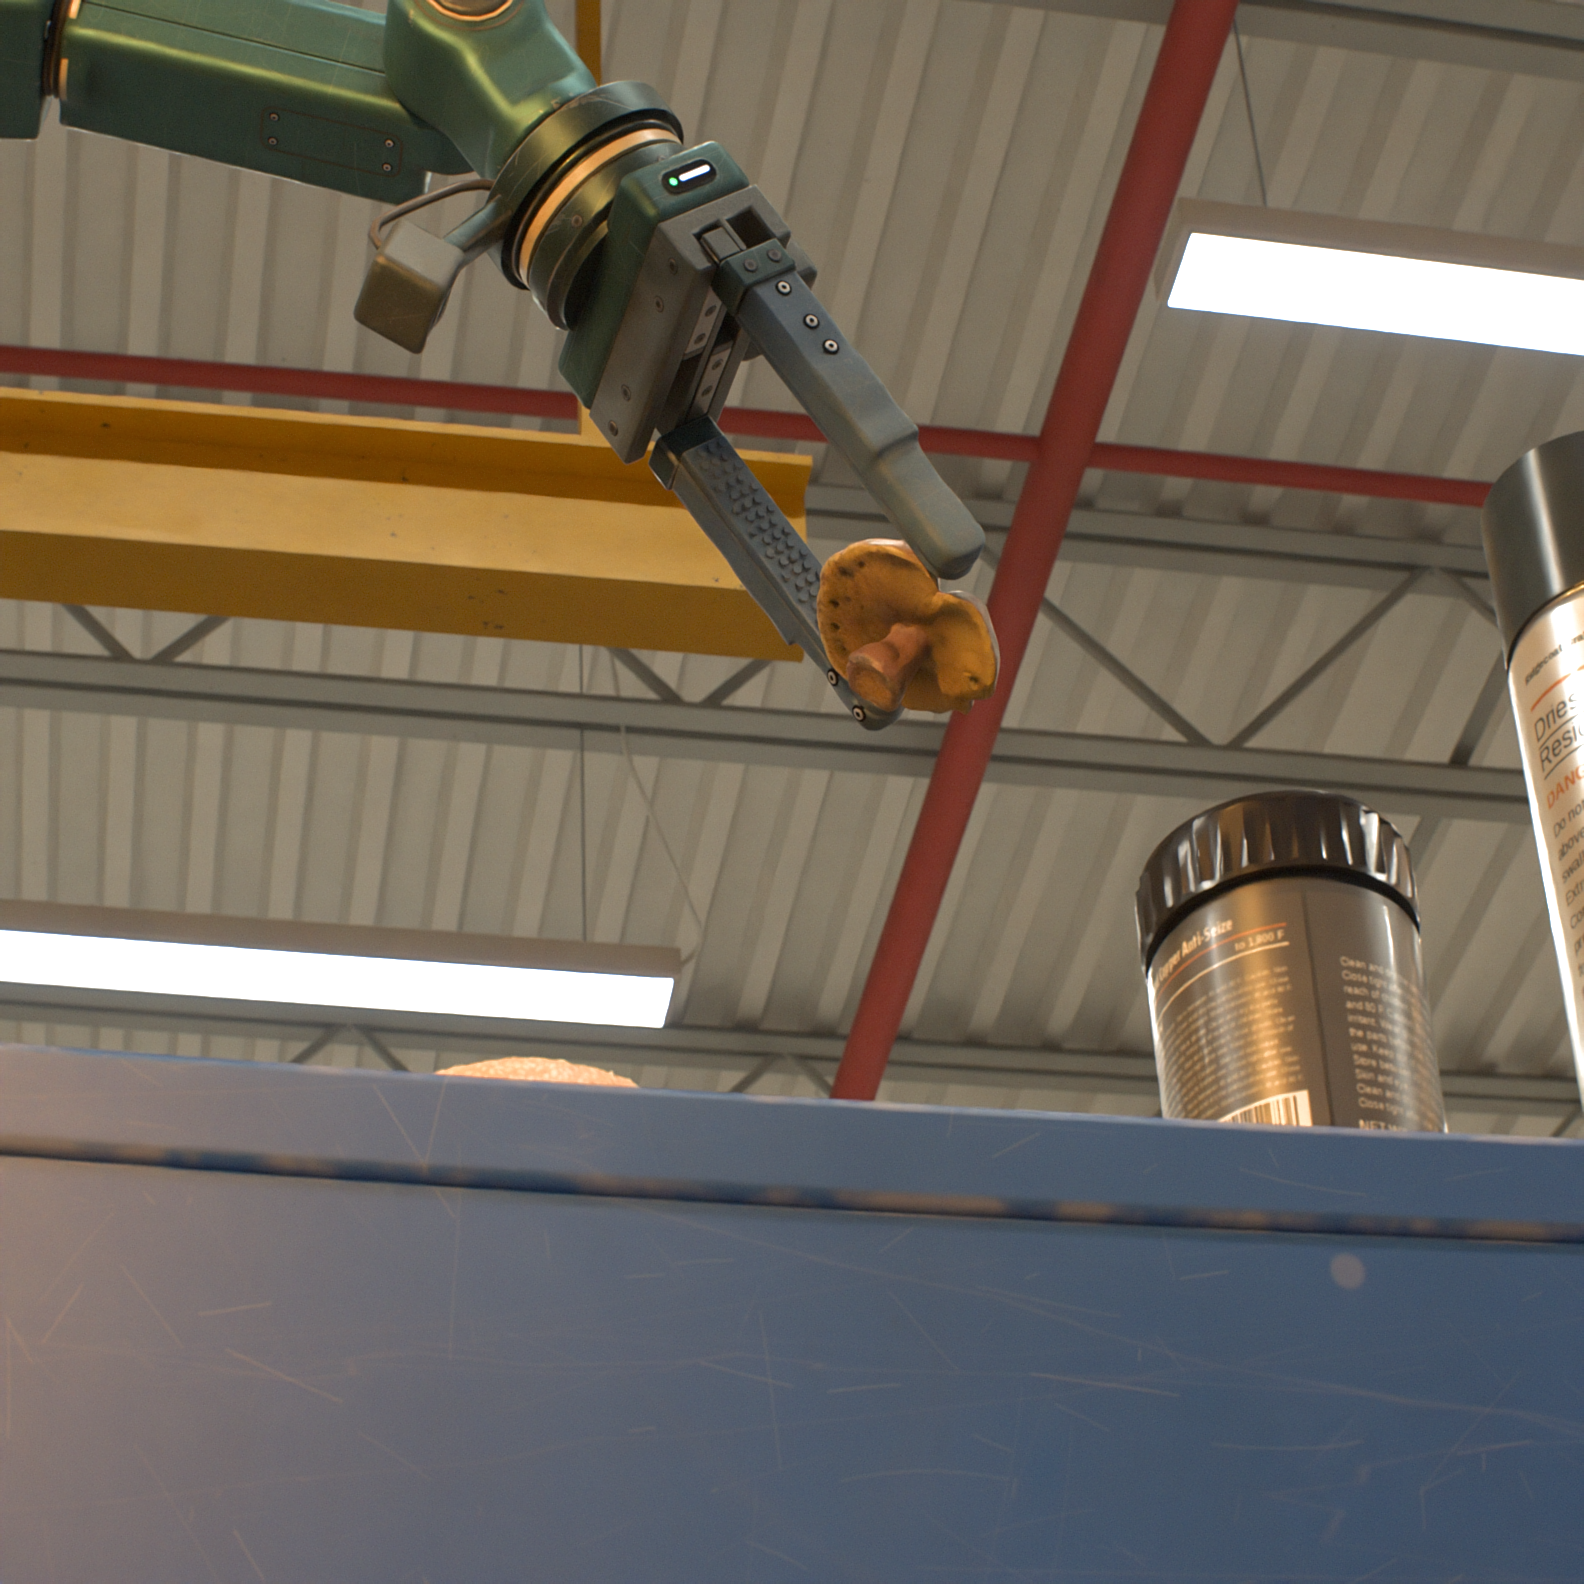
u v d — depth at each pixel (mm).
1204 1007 903
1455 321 4244
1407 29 4492
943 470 5861
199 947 5099
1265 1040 887
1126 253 4598
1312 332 5600
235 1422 746
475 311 5538
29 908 5073
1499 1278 820
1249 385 5737
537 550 3317
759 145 5273
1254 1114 879
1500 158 5321
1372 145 5323
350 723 5460
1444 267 4175
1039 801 6521
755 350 1121
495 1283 775
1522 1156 837
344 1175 783
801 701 6296
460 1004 5230
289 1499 739
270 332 5550
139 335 5484
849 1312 786
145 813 6455
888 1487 765
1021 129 5300
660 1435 762
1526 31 4530
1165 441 5813
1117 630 6125
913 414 5700
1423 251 4168
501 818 6512
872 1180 803
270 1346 757
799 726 5514
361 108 1151
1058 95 5251
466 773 6344
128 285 5417
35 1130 772
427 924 6706
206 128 1170
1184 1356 795
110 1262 761
